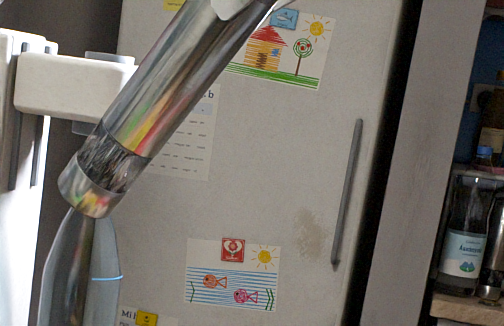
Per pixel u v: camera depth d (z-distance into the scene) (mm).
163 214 2141
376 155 2132
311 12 1966
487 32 2463
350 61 1962
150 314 2193
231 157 2072
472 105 2469
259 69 2018
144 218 2156
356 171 2002
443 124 1958
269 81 2017
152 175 2131
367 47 1948
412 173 1994
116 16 2255
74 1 1985
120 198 749
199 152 2090
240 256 2105
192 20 652
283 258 2082
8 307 1055
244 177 2072
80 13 2031
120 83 922
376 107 1966
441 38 1927
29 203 1055
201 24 649
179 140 2097
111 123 707
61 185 747
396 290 2050
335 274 2056
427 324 2532
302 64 1991
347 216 2025
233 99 2046
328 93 1987
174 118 695
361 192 2008
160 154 2116
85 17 2063
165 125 698
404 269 2037
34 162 1039
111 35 2247
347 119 1986
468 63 1922
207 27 648
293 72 1999
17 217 1030
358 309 2708
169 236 2147
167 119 694
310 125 2011
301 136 2020
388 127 2493
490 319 2028
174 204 2129
